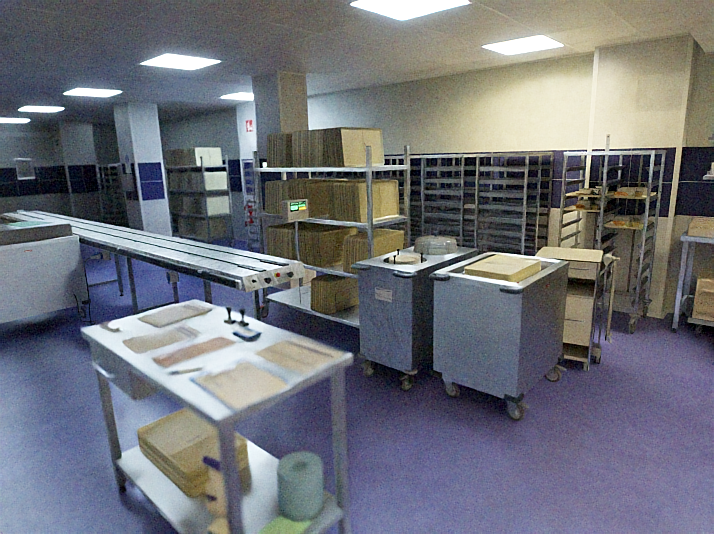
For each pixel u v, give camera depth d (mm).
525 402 3116
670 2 2691
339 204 3905
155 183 8172
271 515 1928
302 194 4195
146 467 2253
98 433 2897
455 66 5421
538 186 4964
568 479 2368
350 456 2613
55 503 2297
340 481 1917
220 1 2932
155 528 2128
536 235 5081
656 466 2436
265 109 5575
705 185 4329
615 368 3551
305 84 5642
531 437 2731
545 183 5331
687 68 4062
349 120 7131
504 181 4864
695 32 3411
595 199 4786
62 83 5642
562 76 4990
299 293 4999
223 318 2265
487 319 2830
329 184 3948
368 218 3717
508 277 2835
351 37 3949
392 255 3564
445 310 3025
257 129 5750
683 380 3328
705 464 2433
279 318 4903
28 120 9909
